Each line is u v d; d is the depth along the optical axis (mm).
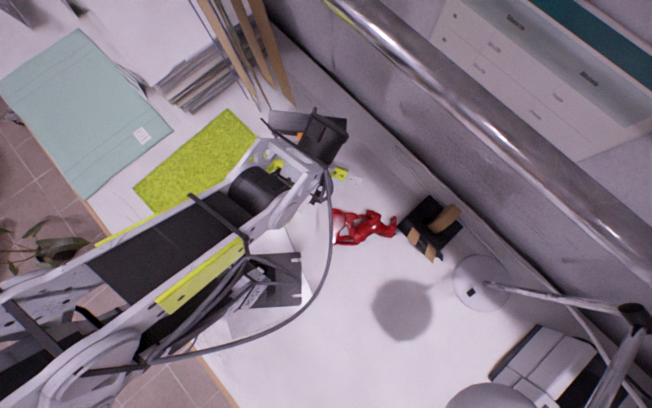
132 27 546
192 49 537
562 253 485
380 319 541
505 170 446
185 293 187
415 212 570
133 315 155
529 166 112
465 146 482
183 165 612
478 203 585
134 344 160
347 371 520
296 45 689
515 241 579
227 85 654
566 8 237
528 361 474
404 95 515
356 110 647
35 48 688
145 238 187
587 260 448
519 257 568
